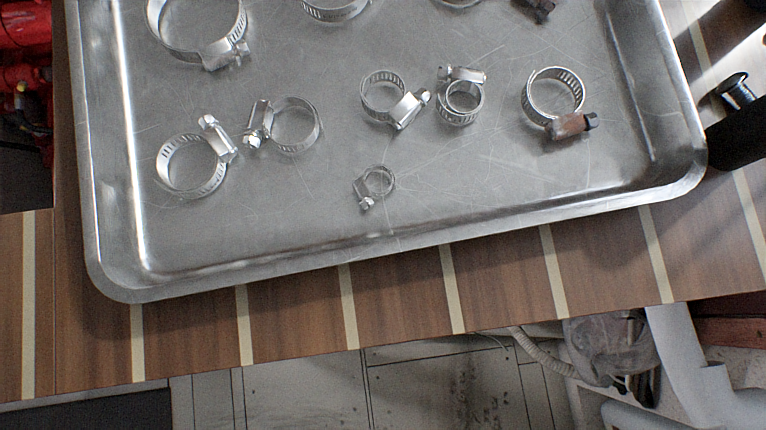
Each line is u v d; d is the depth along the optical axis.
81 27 0.269
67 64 0.296
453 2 0.296
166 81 0.292
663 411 0.829
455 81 0.274
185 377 1.294
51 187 1.677
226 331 0.264
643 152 0.280
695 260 0.270
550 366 1.048
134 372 0.260
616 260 0.270
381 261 0.271
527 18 0.299
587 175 0.279
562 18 0.299
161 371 0.260
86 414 1.275
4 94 1.427
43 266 0.272
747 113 0.246
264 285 0.269
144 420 1.271
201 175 0.281
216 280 0.240
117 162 0.272
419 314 0.265
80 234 0.275
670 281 0.268
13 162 1.515
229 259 0.270
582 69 0.292
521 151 0.282
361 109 0.288
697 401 0.424
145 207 0.277
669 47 0.263
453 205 0.276
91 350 0.262
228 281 0.239
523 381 1.286
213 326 0.264
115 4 0.301
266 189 0.279
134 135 0.285
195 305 0.267
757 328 0.572
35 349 0.263
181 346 0.263
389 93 0.290
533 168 0.280
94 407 1.278
